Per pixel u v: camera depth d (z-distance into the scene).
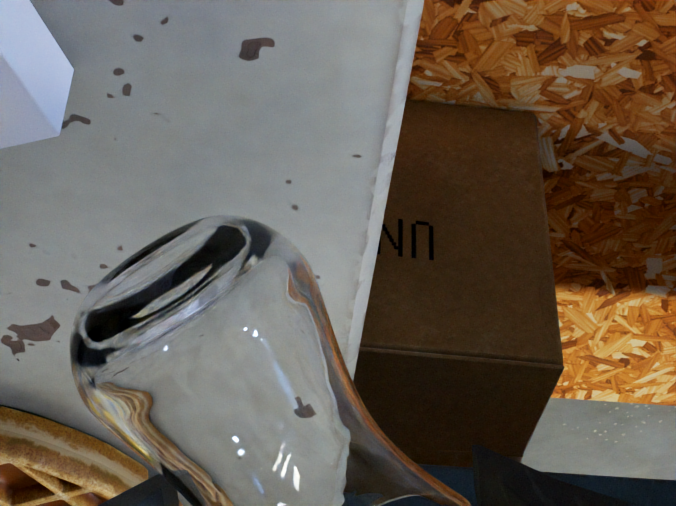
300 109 0.287
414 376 1.053
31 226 0.321
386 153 0.300
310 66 0.277
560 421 2.090
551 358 1.043
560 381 1.597
